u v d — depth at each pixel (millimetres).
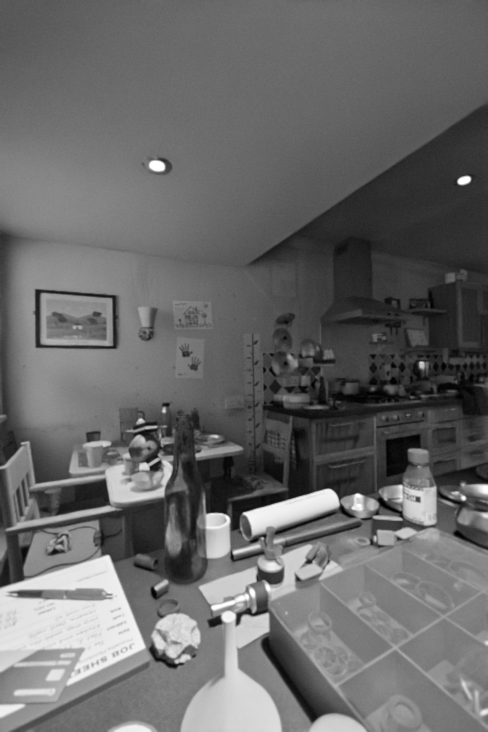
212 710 235
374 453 2309
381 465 2340
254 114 1013
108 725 253
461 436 2793
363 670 251
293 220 1746
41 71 849
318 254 2884
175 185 1395
